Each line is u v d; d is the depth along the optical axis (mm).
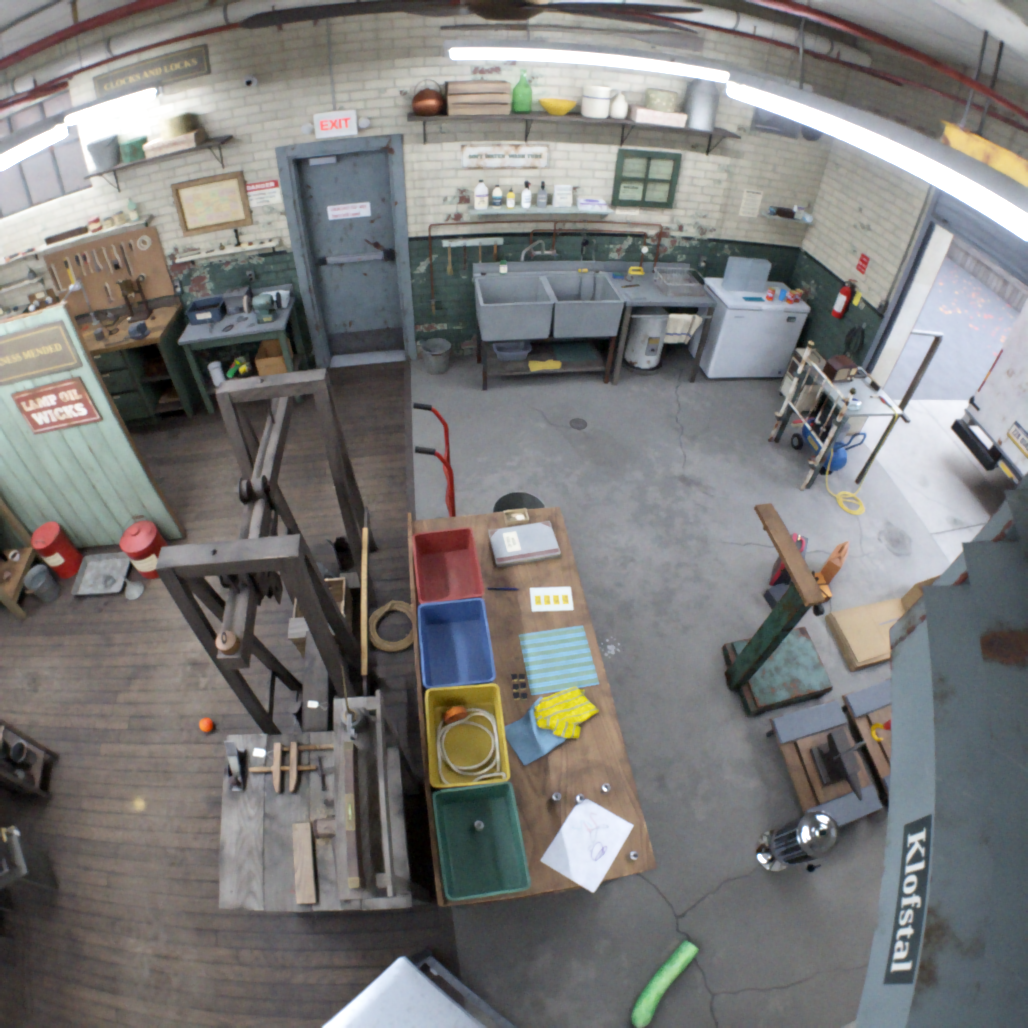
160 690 2782
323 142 3457
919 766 371
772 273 4914
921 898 285
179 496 3822
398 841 1731
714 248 4655
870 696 2783
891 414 3614
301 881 1582
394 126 3494
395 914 2130
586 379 4979
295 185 3673
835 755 2412
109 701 2686
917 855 317
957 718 331
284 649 3046
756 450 4426
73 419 2613
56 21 1471
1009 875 198
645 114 3430
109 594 3187
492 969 1980
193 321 4031
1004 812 227
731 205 4335
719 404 4836
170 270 3918
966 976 195
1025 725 256
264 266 4116
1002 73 1807
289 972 1877
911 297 3539
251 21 801
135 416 4256
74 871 1981
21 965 1501
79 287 3704
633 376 5055
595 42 3195
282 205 3769
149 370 4056
